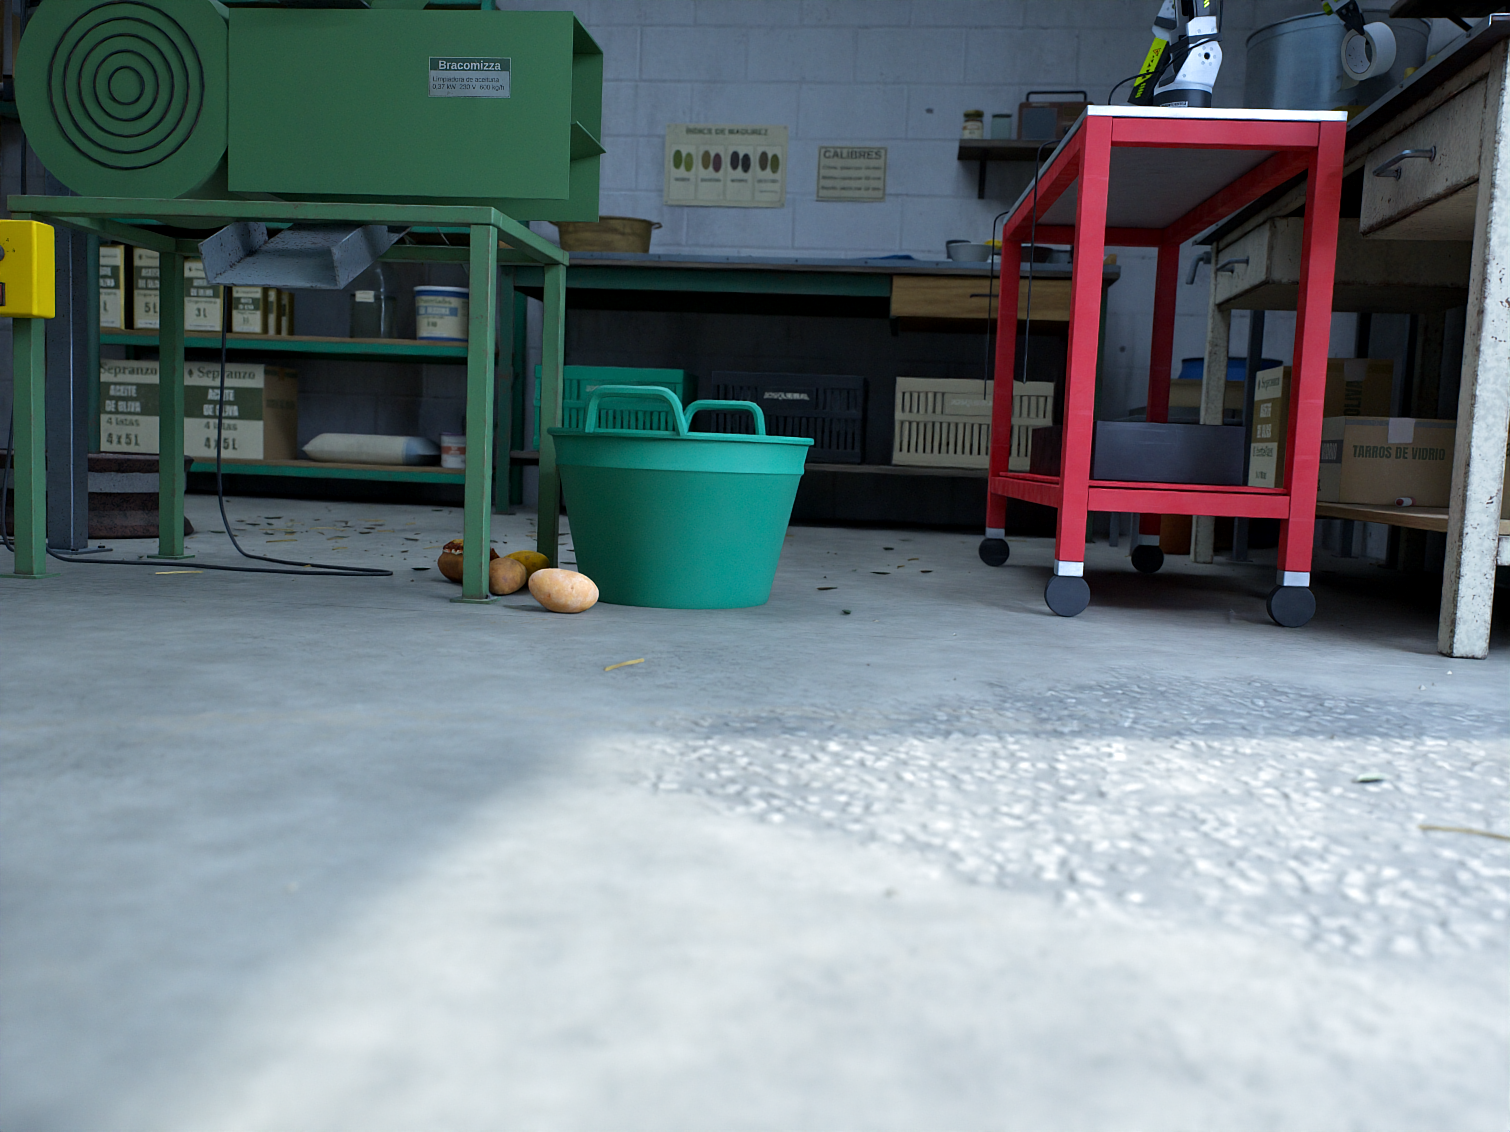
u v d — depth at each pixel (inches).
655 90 194.86
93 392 116.30
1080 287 81.87
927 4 189.50
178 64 82.72
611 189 196.85
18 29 94.97
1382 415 114.87
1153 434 87.77
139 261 187.15
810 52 191.87
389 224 78.31
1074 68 187.92
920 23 189.81
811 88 192.31
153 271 187.03
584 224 185.66
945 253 192.09
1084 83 187.97
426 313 183.04
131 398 189.00
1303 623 83.13
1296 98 139.36
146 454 124.81
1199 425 87.55
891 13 190.19
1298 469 82.06
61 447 97.83
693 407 92.86
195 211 78.46
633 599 79.86
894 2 190.02
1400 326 150.14
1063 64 188.05
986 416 167.34
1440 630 73.48
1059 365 191.54
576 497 80.79
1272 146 80.90
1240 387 163.98
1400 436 101.12
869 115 191.65
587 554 81.34
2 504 93.01
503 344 171.02
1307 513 82.25
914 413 168.29
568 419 173.44
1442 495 101.22
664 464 76.88
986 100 189.65
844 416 169.20
